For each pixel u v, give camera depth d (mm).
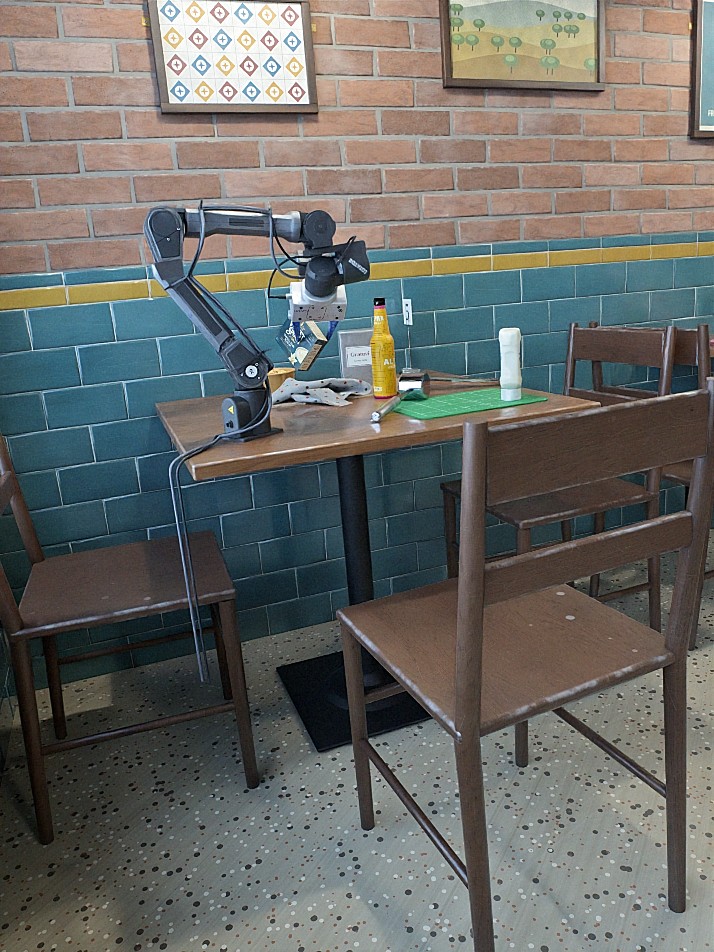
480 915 926
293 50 1771
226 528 2000
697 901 1117
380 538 2180
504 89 1996
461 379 1674
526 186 2089
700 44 2167
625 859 1213
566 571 860
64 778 1544
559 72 2036
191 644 2040
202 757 1583
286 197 1860
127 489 1881
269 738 1633
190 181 1766
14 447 1759
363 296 1989
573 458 805
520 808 1354
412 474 2169
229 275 1849
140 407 1845
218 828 1364
